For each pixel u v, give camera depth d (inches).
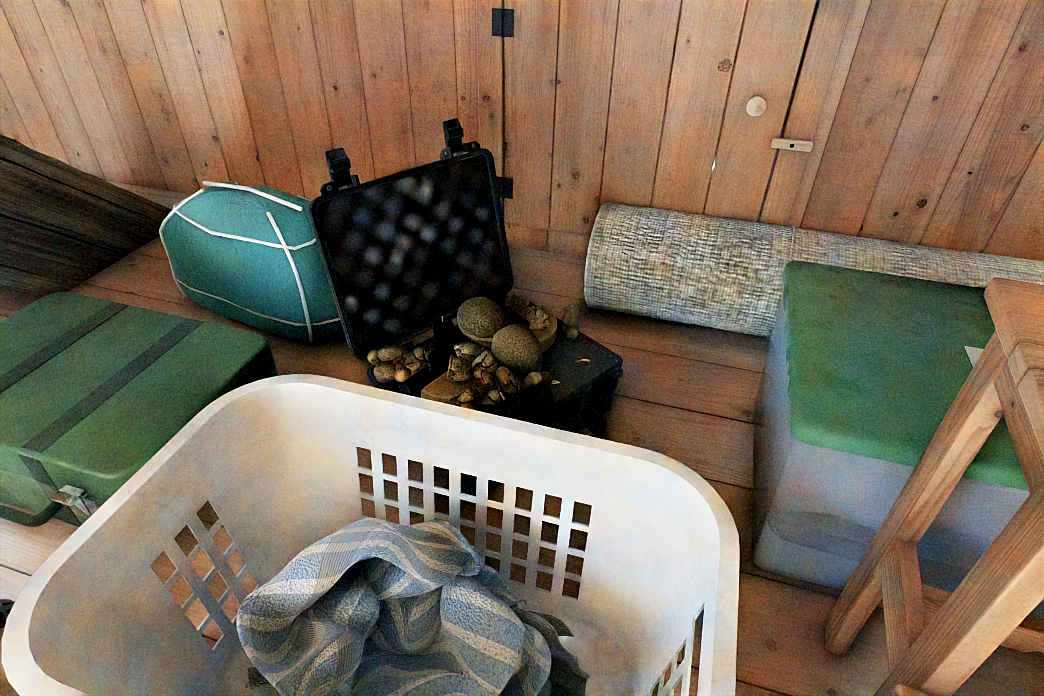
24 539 34.53
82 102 67.34
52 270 52.72
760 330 47.45
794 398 28.17
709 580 22.20
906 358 30.45
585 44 48.70
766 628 31.09
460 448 28.14
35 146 73.20
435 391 36.77
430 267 42.20
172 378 36.40
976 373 21.03
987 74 42.75
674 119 49.97
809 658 29.93
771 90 46.74
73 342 38.91
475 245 43.91
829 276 36.51
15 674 18.52
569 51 49.34
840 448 26.57
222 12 56.62
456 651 25.12
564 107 51.98
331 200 35.85
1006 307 18.46
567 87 50.98
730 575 21.45
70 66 65.05
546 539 35.02
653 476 25.67
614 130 51.87
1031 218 47.03
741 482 38.49
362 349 40.05
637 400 44.28
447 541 26.98
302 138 61.82
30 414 33.89
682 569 25.25
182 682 26.52
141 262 58.43
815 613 31.75
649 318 52.35
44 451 31.79
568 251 60.35
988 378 20.07
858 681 29.11
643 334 50.54
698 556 24.13
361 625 23.64
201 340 39.32
